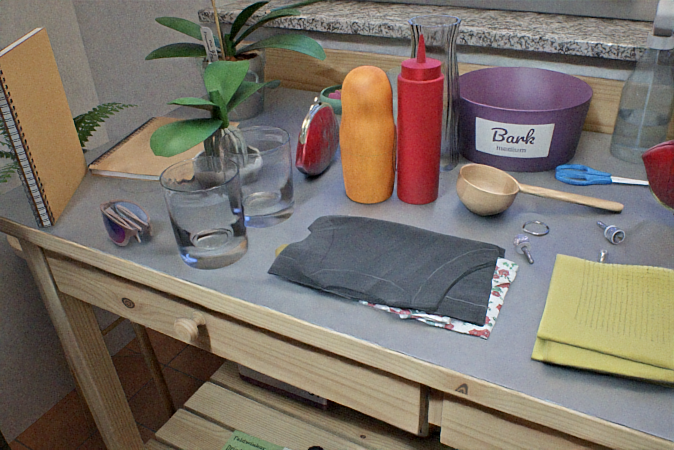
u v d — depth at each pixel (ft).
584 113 2.574
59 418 5.133
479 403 1.807
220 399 4.231
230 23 3.744
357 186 2.416
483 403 1.639
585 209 2.346
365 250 2.063
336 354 2.030
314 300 1.932
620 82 2.825
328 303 1.916
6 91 2.115
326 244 2.103
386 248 2.068
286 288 1.995
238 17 3.085
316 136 2.559
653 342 1.590
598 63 2.892
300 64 3.683
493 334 1.752
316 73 3.659
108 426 3.423
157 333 6.057
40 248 2.716
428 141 2.279
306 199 2.523
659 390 1.530
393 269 1.961
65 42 4.535
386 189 2.439
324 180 2.668
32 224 2.452
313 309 1.893
